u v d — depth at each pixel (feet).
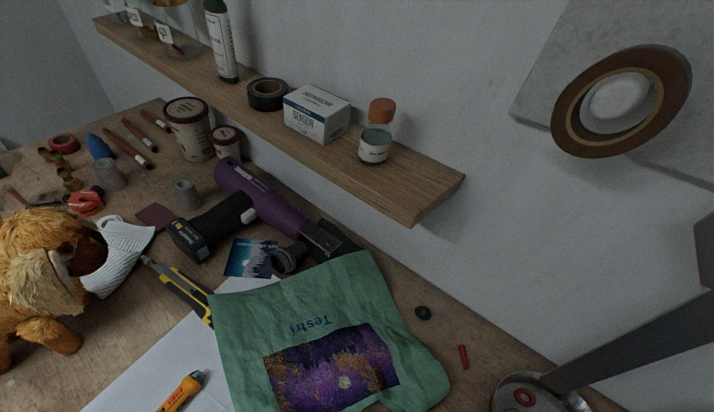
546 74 0.838
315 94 1.317
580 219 1.025
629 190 0.903
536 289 1.274
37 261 1.093
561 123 0.727
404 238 1.628
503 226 1.214
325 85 1.431
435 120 1.164
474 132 1.094
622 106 0.592
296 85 1.559
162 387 1.375
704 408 1.108
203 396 1.349
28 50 3.359
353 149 1.296
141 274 1.729
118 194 2.106
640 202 0.902
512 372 1.398
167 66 1.742
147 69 2.699
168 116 2.029
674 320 0.823
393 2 1.049
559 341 1.345
